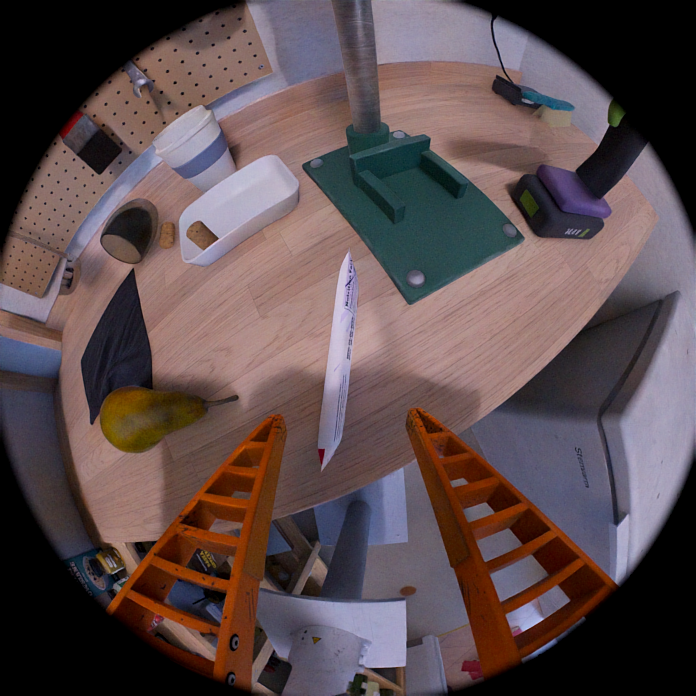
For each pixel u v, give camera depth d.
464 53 0.192
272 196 0.225
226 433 0.184
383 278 0.192
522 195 0.170
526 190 0.160
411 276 0.172
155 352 0.212
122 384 0.212
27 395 0.229
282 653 0.214
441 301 0.182
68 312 0.279
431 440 0.079
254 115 0.243
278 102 0.238
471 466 0.068
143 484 0.184
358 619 0.239
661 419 0.127
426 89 0.266
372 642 0.216
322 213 0.214
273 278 0.206
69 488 0.263
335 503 0.939
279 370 0.188
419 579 0.797
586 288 0.163
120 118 0.108
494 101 0.245
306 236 0.210
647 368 0.159
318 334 0.189
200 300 0.214
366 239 0.188
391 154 0.171
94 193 0.171
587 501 0.239
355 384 0.178
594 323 0.533
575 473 0.278
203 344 0.203
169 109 0.152
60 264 0.204
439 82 0.267
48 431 0.276
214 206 0.234
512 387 0.161
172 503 0.176
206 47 0.090
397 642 0.209
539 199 0.151
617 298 0.396
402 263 0.179
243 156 0.264
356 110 0.146
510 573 0.705
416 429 0.085
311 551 0.815
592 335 0.436
